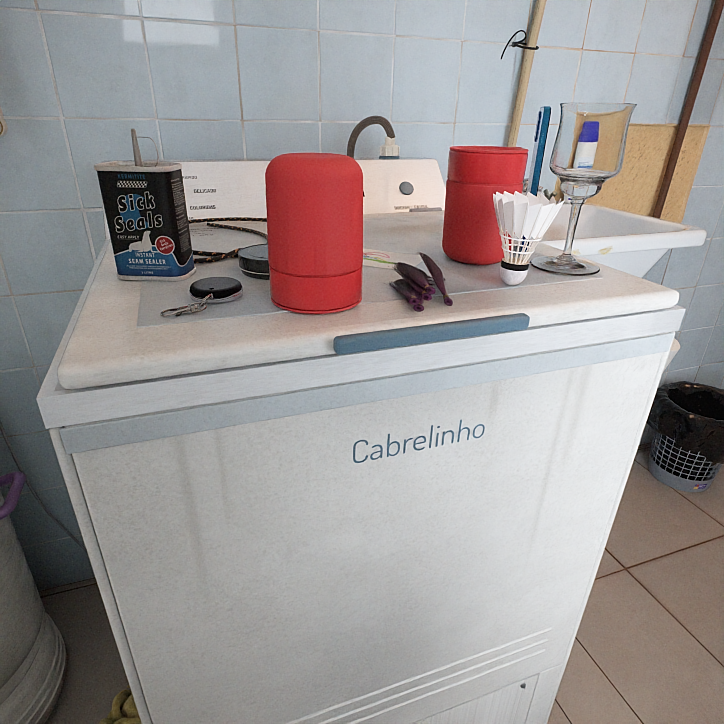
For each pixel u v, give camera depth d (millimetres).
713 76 1252
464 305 456
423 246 650
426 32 983
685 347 1675
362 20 937
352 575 528
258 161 861
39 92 824
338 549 503
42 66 811
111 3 806
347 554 511
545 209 446
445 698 709
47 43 801
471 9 993
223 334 388
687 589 1271
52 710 991
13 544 870
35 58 804
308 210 387
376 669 619
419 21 971
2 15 770
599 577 1301
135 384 359
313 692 595
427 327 408
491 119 1105
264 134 965
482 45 1030
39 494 1126
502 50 1048
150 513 410
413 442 475
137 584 437
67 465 368
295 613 523
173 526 423
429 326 409
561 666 790
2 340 965
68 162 879
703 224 1459
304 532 478
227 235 687
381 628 586
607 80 1159
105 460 376
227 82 907
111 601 436
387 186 914
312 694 596
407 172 936
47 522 1163
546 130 543
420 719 715
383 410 446
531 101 1119
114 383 352
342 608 546
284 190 386
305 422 423
